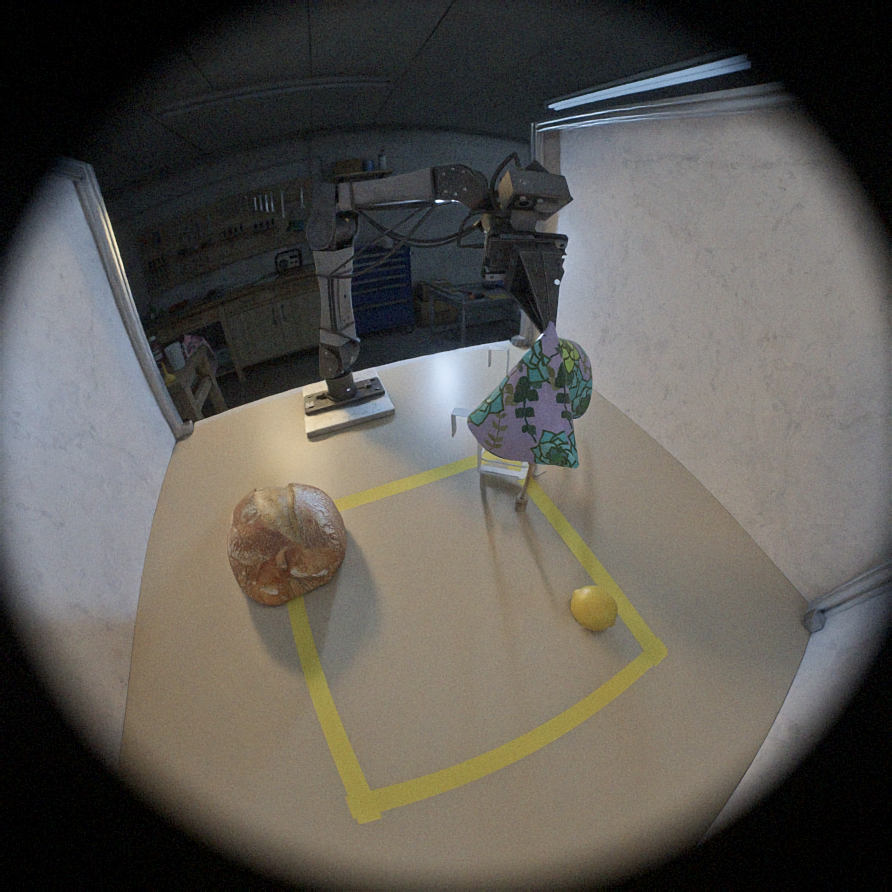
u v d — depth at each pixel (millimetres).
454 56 831
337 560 371
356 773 178
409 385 763
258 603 339
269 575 318
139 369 454
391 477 536
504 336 2011
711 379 428
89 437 270
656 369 551
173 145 1011
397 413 676
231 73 606
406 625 340
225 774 141
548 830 124
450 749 211
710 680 216
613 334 636
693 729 174
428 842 121
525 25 548
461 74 1038
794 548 280
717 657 237
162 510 437
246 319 2245
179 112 669
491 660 302
